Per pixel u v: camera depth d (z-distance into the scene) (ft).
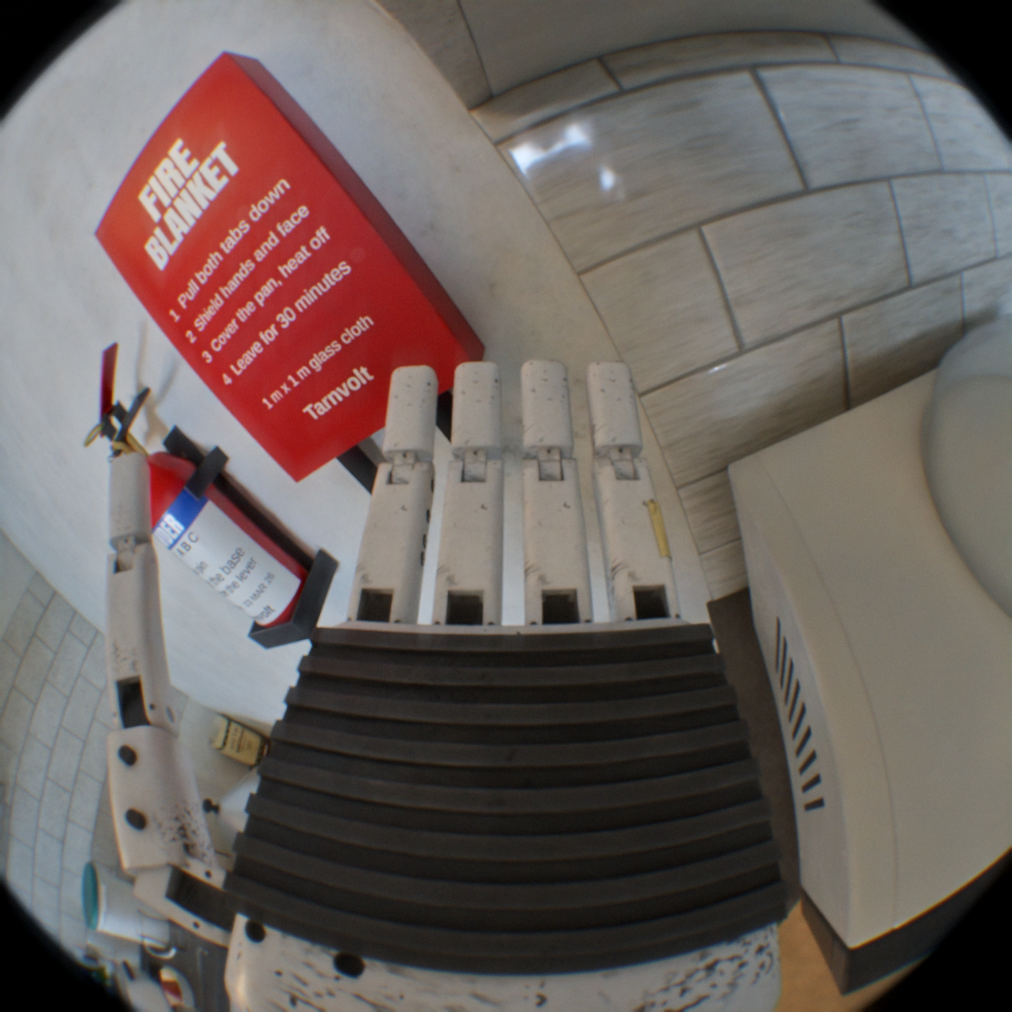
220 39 0.304
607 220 0.698
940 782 0.205
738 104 0.452
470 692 0.201
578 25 0.272
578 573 0.301
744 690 1.206
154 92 0.350
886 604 0.454
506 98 0.527
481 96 0.494
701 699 0.178
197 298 0.694
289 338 0.779
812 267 0.674
